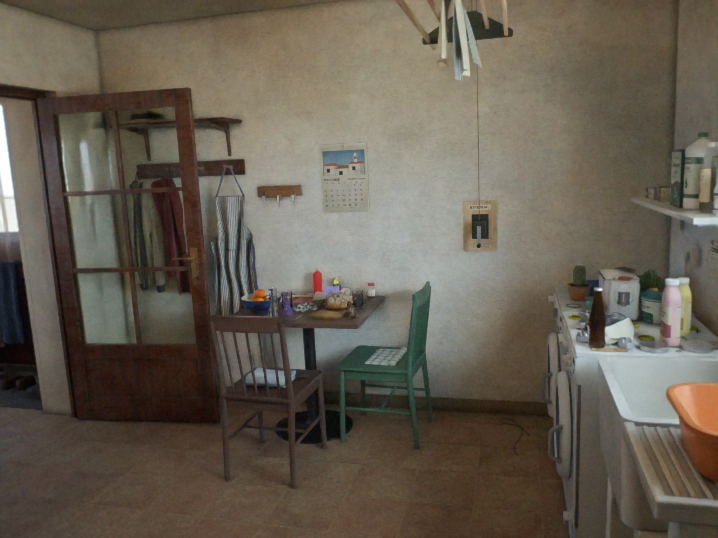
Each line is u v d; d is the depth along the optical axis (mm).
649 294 2588
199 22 3836
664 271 3405
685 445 1440
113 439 3651
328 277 3914
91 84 3990
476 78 3480
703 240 2765
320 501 2870
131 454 3443
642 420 1616
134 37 3965
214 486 3051
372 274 3837
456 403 3834
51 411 4114
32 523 2784
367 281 3853
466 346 3765
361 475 3096
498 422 3646
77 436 3718
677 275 3215
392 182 3705
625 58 3270
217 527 2695
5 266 4753
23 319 4836
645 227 3391
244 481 3088
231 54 3820
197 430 3728
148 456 3412
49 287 3941
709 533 1234
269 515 2772
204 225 4072
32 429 3848
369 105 3659
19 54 3403
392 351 3622
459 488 2928
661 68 3235
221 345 4197
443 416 3771
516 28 3381
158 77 3971
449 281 3722
